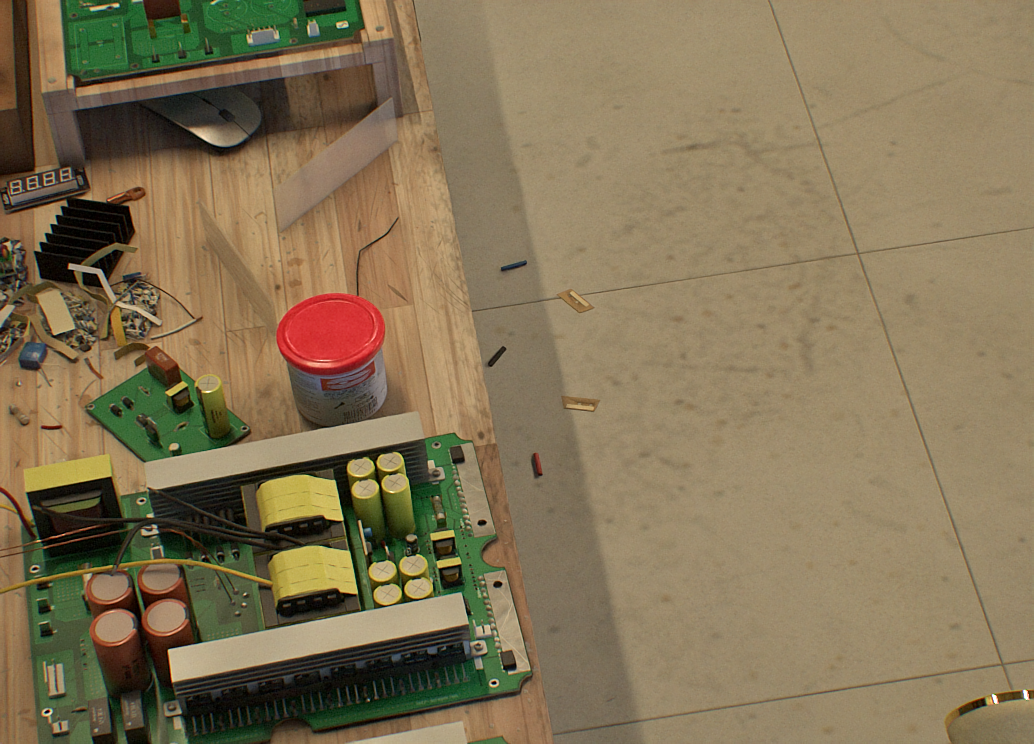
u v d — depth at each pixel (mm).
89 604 1683
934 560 2648
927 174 3061
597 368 2874
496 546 1707
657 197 3065
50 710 1632
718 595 2635
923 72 3192
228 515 1713
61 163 1999
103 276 1878
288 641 1597
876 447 2762
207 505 1714
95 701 1609
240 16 2005
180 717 1621
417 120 2019
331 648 1591
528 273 2989
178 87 1968
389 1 2128
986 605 2602
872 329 2886
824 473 2741
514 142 3153
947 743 2488
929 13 3272
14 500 1714
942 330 2878
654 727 2525
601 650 2596
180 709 1623
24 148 1992
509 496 2749
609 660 2586
